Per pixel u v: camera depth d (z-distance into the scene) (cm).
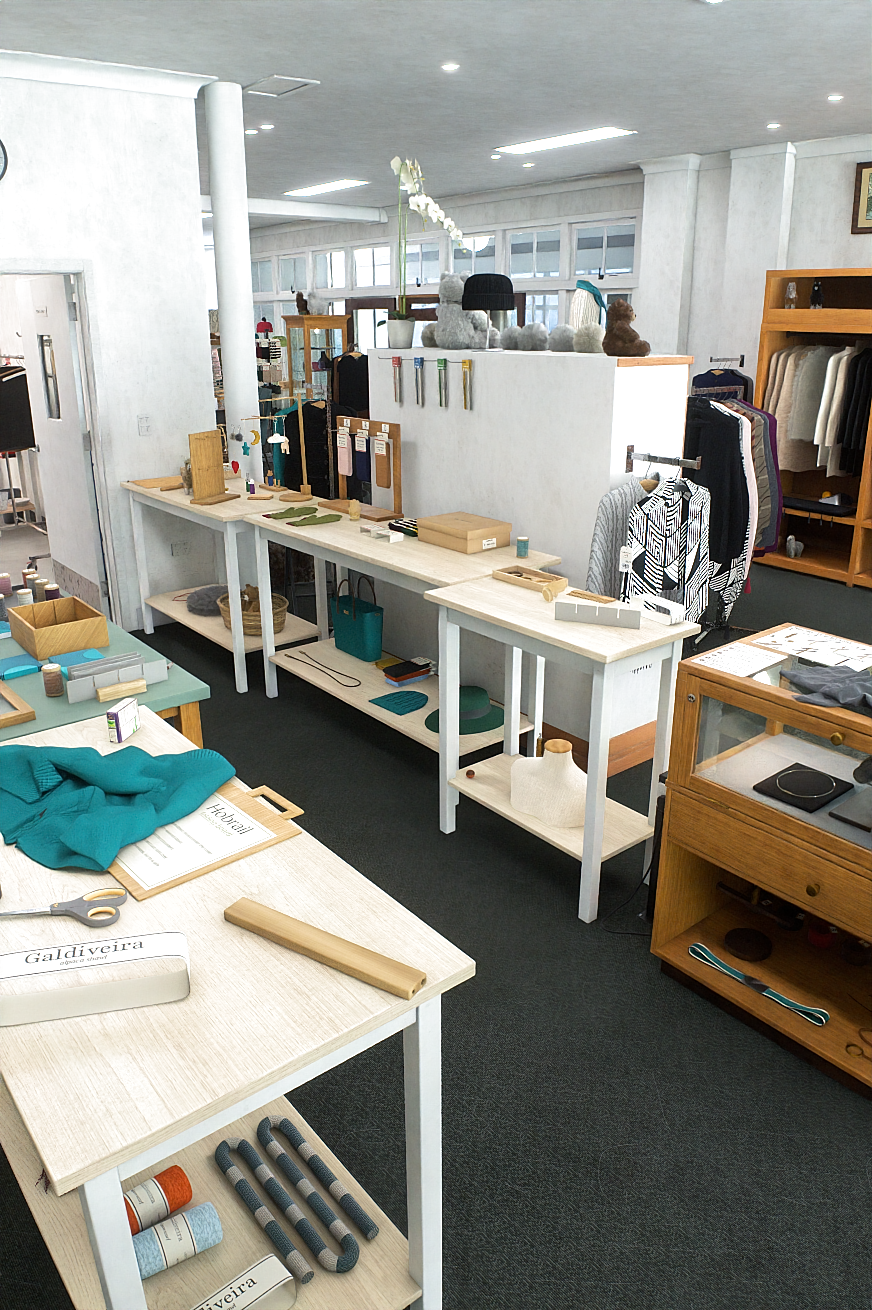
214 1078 110.2
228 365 552.8
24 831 161.6
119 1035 116.8
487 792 319.3
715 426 463.8
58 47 423.6
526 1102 218.5
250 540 588.6
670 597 354.2
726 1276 175.4
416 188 414.9
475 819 344.8
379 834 335.1
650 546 319.9
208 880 150.1
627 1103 217.7
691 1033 239.4
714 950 257.9
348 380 1021.8
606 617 272.3
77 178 468.4
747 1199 191.8
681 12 384.5
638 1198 192.9
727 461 464.5
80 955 120.4
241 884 149.1
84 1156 99.1
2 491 857.9
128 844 159.1
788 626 256.2
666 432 344.8
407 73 488.5
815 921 269.4
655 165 756.5
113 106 469.2
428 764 387.5
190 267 518.6
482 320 402.5
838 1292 171.2
